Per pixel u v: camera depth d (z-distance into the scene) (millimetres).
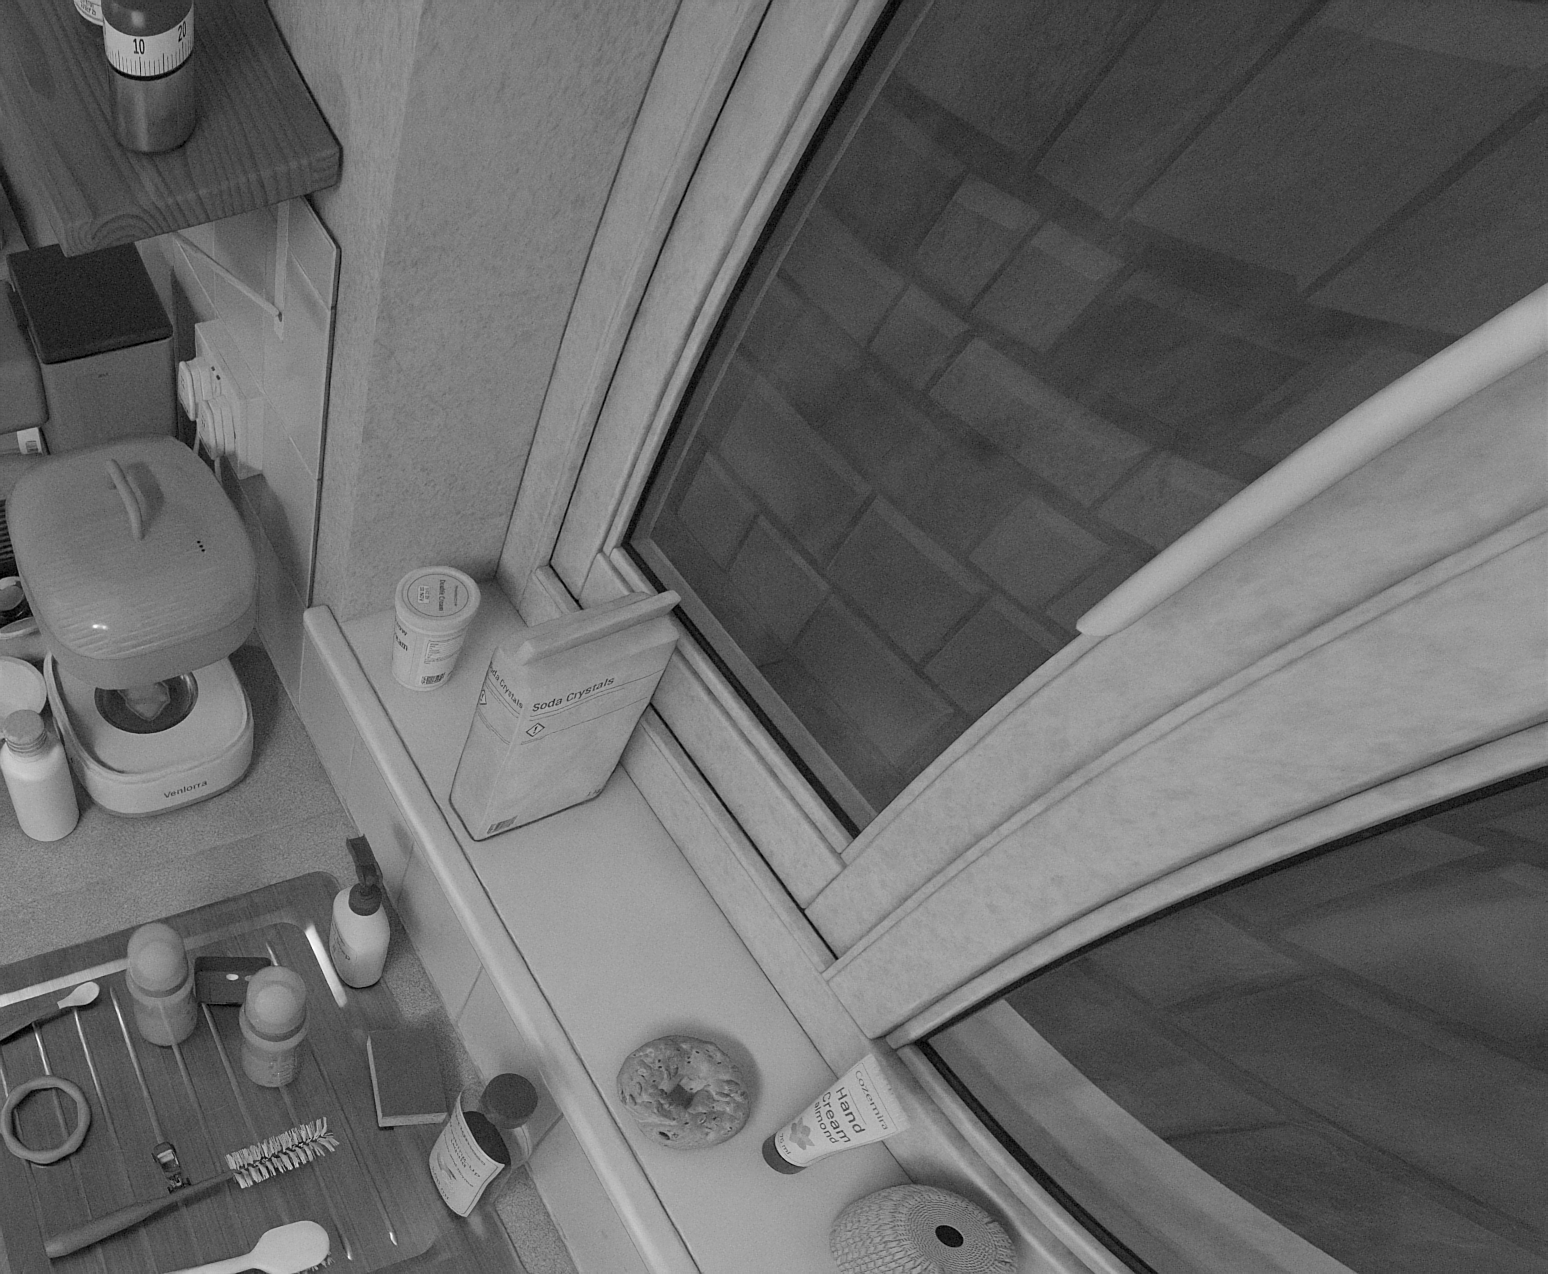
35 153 762
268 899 1100
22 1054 1036
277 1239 896
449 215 723
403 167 689
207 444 1078
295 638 1155
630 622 724
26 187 1999
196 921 1092
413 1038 980
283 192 751
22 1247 943
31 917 1108
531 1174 942
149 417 1152
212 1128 987
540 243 761
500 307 790
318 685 1124
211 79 788
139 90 727
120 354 1082
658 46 705
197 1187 937
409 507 926
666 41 706
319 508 987
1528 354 420
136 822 1161
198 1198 956
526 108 694
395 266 737
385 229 718
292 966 1067
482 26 656
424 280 752
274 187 746
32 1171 977
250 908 1096
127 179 743
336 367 855
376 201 721
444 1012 1028
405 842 1005
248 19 812
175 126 743
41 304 1104
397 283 747
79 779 1168
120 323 1081
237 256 983
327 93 759
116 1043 1036
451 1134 840
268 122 762
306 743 1202
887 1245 652
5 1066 1029
